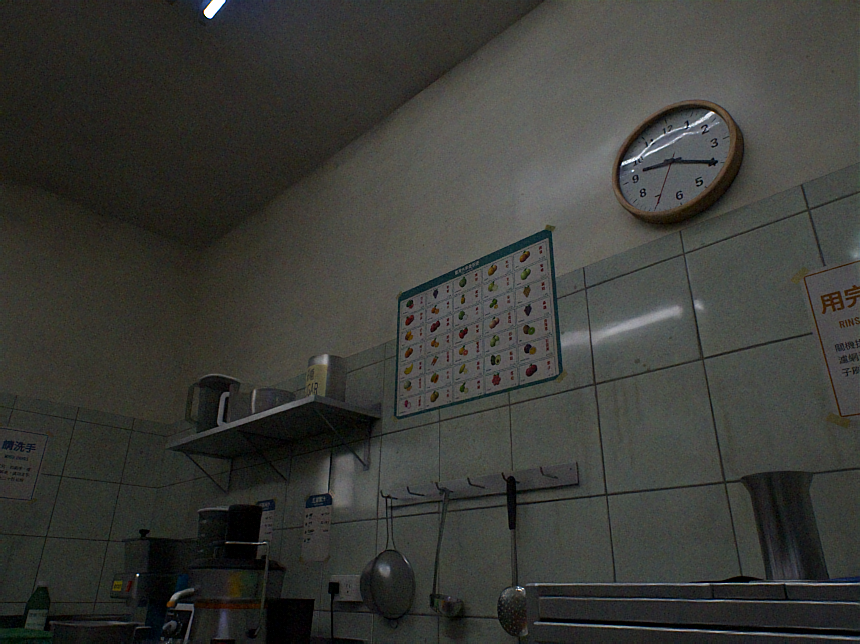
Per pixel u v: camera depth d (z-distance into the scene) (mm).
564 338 1555
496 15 2070
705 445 1233
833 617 552
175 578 2098
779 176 1291
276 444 2329
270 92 2401
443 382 1814
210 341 3079
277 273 2785
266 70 2301
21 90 2408
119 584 2078
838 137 1230
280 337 2588
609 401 1413
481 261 1856
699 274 1351
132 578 2023
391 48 2201
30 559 2556
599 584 714
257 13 2074
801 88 1314
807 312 1173
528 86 1946
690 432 1262
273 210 3018
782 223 1258
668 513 1244
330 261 2486
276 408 1932
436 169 2162
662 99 1563
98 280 3073
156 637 2078
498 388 1658
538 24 2004
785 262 1230
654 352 1371
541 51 1953
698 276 1351
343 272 2391
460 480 1646
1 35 2170
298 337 2484
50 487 2679
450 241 1988
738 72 1433
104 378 2964
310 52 2221
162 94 2418
